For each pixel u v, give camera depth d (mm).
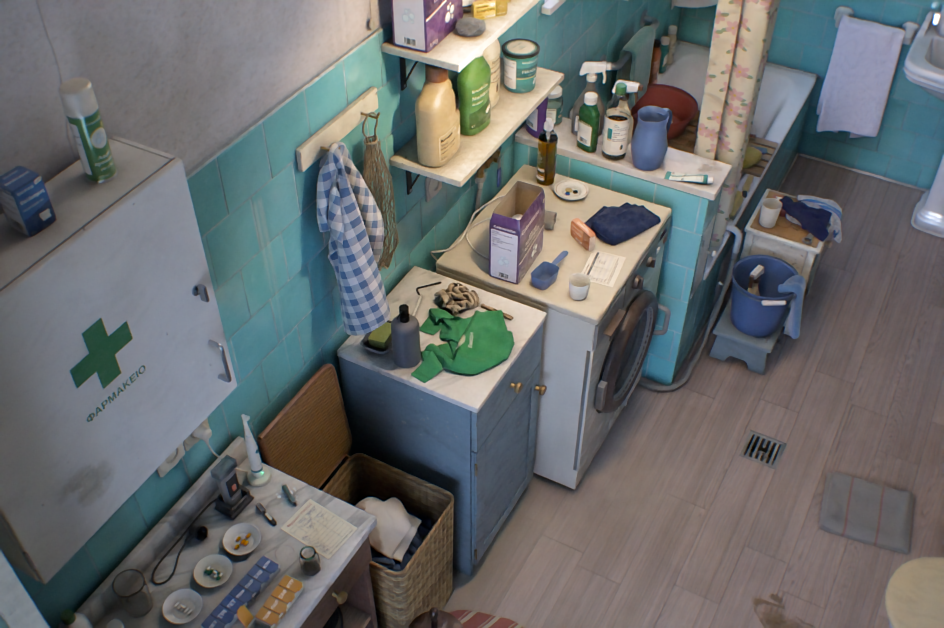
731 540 3227
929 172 4567
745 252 3777
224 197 2047
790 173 4742
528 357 2809
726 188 3316
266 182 2160
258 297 2289
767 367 3799
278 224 2259
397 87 2527
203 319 1837
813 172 4748
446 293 2802
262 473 2367
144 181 1585
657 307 3287
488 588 3111
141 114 1756
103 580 2121
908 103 4411
